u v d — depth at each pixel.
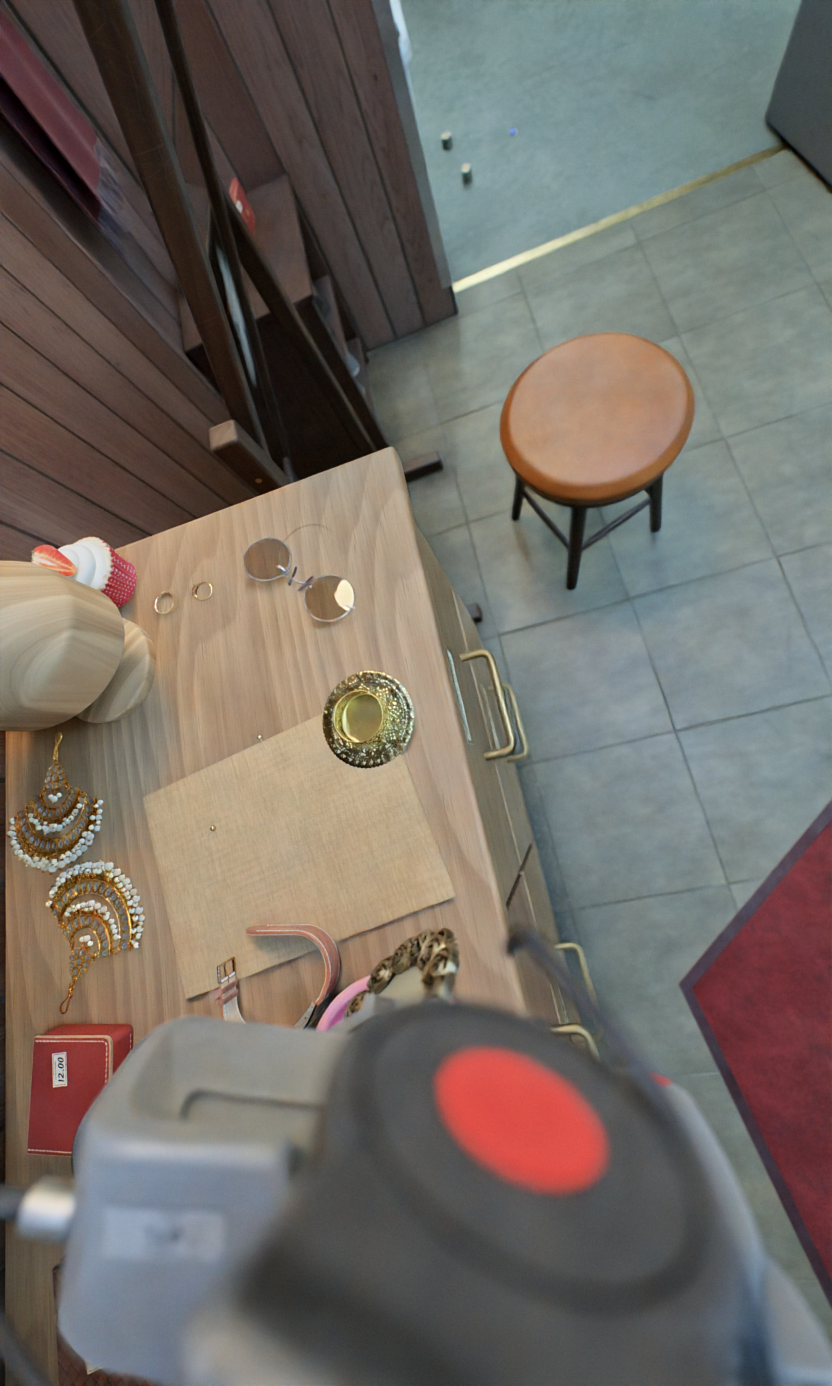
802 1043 0.982
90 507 0.708
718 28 1.502
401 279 1.396
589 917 1.123
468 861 0.372
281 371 1.176
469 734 0.501
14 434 0.621
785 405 1.236
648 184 1.457
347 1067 0.075
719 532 1.216
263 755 0.427
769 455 1.222
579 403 0.890
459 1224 0.056
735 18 1.494
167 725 0.463
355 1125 0.065
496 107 1.661
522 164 1.587
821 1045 0.974
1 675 0.341
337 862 0.393
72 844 0.462
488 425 1.434
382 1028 0.086
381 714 0.405
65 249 0.804
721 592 1.188
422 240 1.310
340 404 1.137
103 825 0.459
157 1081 0.160
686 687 1.166
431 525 1.417
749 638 1.153
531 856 0.779
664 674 1.184
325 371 1.045
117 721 0.478
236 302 0.701
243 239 0.783
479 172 1.625
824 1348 0.120
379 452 0.463
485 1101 0.075
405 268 1.370
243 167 1.090
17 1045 0.436
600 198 1.489
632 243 1.432
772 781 1.086
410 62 1.805
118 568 0.479
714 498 1.235
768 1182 0.958
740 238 1.352
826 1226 0.922
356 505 0.458
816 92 1.234
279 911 0.397
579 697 1.222
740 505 1.216
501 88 1.672
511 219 1.556
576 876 1.147
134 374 0.891
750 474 1.224
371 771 0.400
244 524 0.486
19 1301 0.392
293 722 0.431
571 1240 0.057
